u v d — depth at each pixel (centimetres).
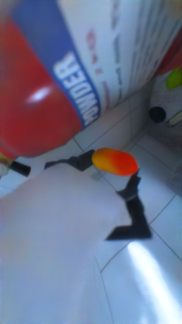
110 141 33.4
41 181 7.8
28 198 5.8
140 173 34.3
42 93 5.0
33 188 6.9
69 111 6.9
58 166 10.4
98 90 6.8
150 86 26.1
